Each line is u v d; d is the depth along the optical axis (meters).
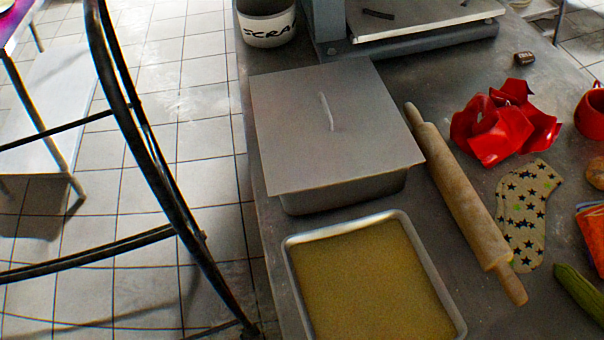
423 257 0.595
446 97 0.978
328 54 1.076
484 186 0.740
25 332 0.912
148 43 2.861
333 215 0.707
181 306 1.230
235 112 2.249
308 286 0.563
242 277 1.378
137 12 3.268
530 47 1.130
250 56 1.153
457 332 0.472
